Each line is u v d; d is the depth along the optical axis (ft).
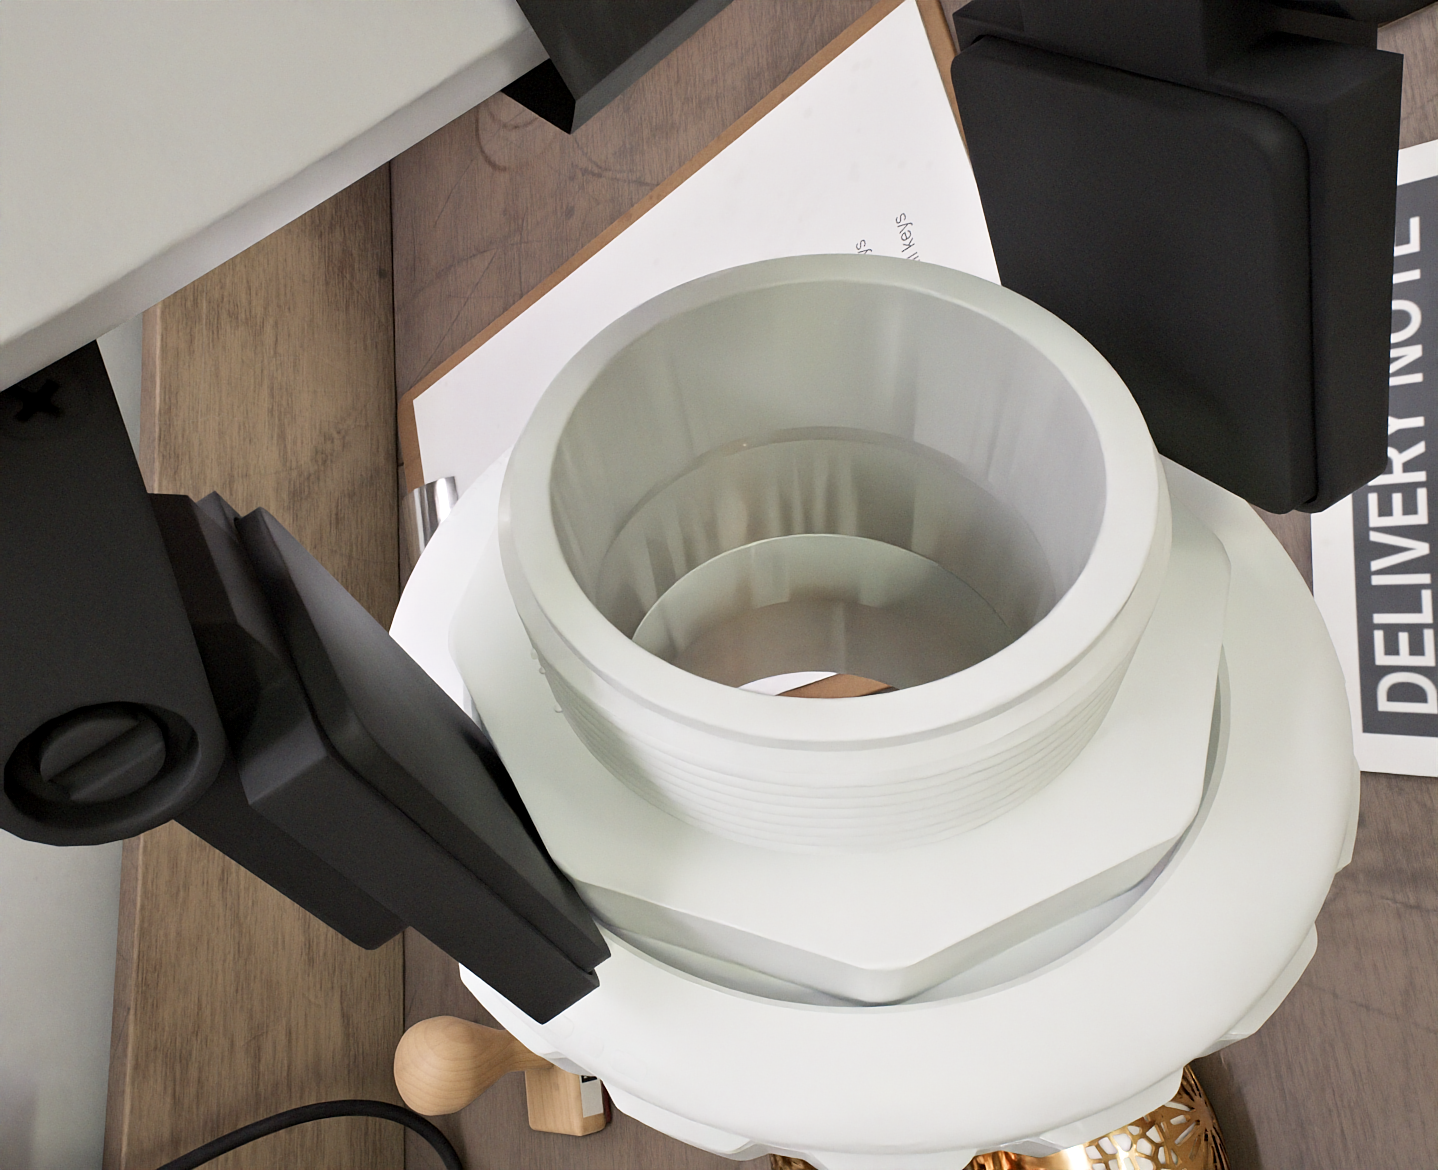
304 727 0.230
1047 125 0.294
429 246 2.006
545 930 0.288
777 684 1.312
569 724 0.336
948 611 0.454
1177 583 0.333
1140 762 0.309
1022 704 0.256
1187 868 0.329
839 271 0.319
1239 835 0.332
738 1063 0.322
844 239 1.314
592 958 0.302
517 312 1.774
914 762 0.256
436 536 0.433
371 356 2.017
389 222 2.104
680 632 0.478
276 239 1.953
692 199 1.506
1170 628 0.326
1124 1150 0.872
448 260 1.956
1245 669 0.355
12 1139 1.555
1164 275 0.294
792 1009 0.326
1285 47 0.248
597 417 0.325
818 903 0.303
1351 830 0.349
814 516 0.436
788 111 1.400
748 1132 0.322
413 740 0.268
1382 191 0.252
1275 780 0.338
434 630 0.407
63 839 0.220
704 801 0.294
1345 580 0.924
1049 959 0.338
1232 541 0.377
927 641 0.517
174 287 0.165
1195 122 0.252
